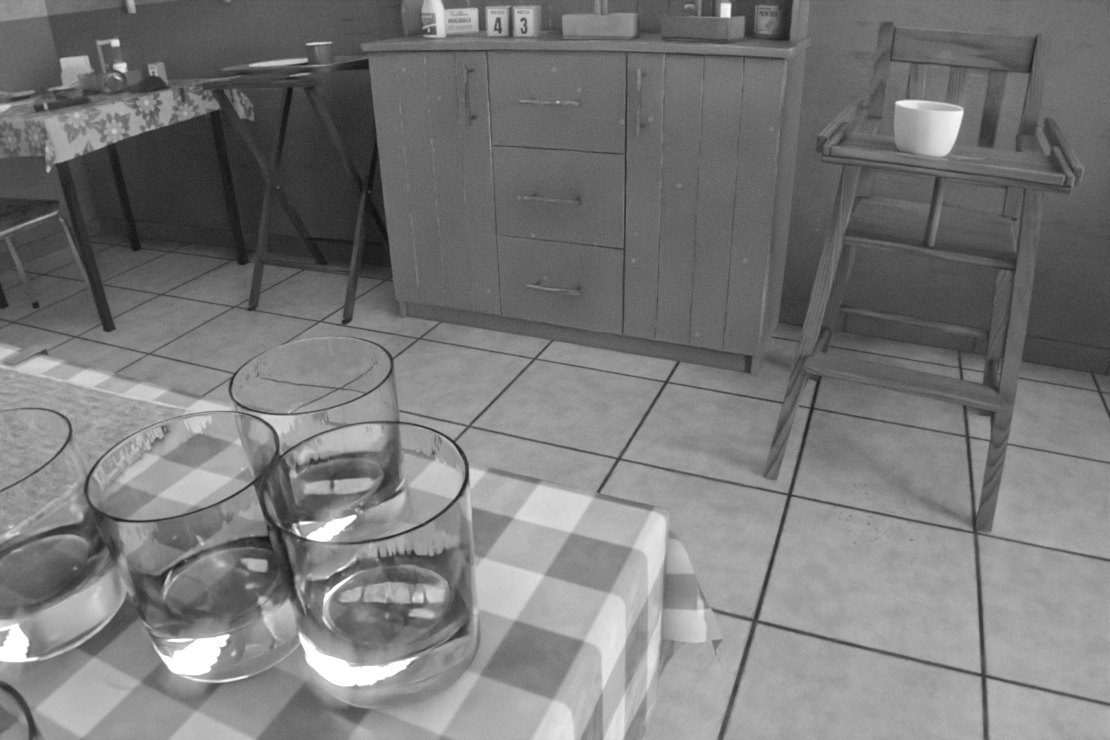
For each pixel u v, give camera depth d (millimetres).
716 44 1758
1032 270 1322
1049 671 1197
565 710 320
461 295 2380
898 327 2302
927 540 1509
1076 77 1804
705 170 1901
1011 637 1269
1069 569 1410
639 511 436
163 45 2918
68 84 2780
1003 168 1105
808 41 1989
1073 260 2009
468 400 2053
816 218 2259
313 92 2173
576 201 2035
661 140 1909
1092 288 2020
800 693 1195
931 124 1171
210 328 2517
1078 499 1602
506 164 2111
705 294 2060
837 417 1937
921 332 2279
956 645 1263
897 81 1990
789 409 1632
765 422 1925
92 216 3537
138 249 3314
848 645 1279
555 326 2336
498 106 2038
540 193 2112
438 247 2331
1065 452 1765
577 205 2086
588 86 1916
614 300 2178
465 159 2153
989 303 2162
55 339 2483
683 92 1830
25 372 599
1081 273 2016
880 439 1842
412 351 2320
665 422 1936
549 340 2365
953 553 1470
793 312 2419
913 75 1591
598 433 1898
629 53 1836
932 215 1391
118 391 574
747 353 2091
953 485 1667
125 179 3368
